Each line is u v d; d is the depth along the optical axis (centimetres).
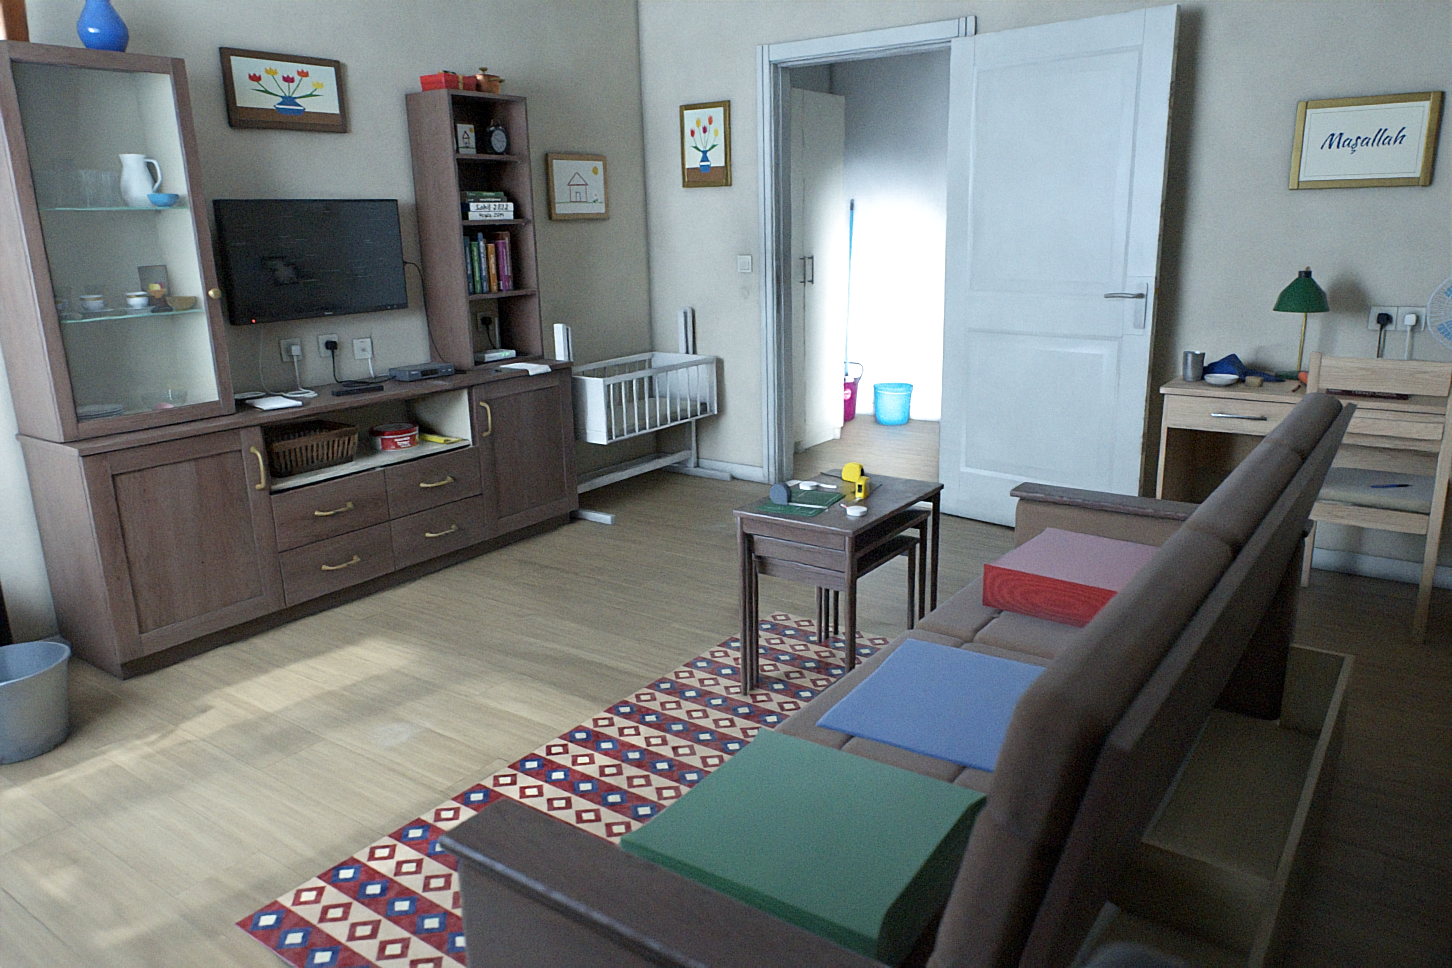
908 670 218.7
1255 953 150.1
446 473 403.4
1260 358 386.3
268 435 375.5
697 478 546.6
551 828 133.7
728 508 489.0
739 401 533.3
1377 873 212.3
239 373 373.1
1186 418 355.2
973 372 446.7
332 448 387.4
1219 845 212.6
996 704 202.8
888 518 297.4
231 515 334.9
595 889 121.3
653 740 272.4
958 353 448.8
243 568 340.6
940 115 634.0
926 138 642.4
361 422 417.2
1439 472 307.9
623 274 533.3
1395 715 277.2
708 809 150.0
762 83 483.1
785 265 508.0
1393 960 187.9
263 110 365.8
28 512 323.2
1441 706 281.5
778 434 524.9
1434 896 204.9
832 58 466.0
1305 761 243.7
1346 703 244.2
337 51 388.1
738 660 320.2
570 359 466.6
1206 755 247.4
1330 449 203.2
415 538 395.2
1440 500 310.1
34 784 259.1
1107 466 412.7
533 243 445.9
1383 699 286.3
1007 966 101.1
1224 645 149.8
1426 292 351.9
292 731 283.1
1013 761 95.1
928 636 236.6
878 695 207.6
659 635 342.2
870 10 446.0
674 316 546.3
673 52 510.3
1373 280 360.1
